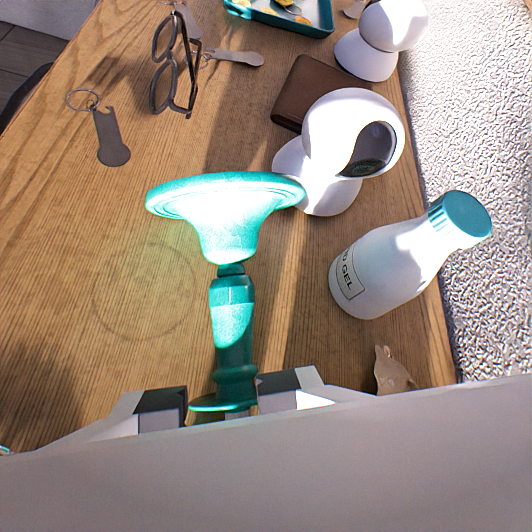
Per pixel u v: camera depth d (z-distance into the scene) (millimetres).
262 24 540
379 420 63
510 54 410
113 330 262
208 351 272
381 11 471
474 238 246
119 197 320
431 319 344
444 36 530
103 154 332
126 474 55
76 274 275
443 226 252
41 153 322
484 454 53
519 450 53
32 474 57
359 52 508
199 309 287
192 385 257
